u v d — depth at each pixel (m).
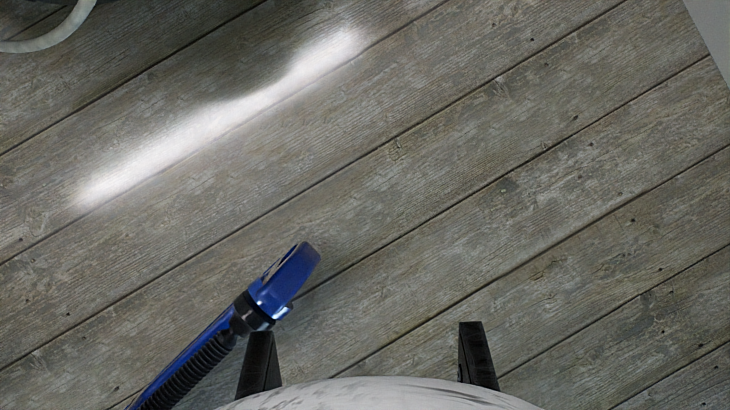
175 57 0.404
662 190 0.422
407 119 0.412
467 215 0.418
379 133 0.412
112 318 0.416
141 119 0.406
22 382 0.417
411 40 0.408
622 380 0.431
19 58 0.401
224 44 0.404
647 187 0.421
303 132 0.410
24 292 0.412
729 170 0.422
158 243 0.413
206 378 0.421
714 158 0.421
